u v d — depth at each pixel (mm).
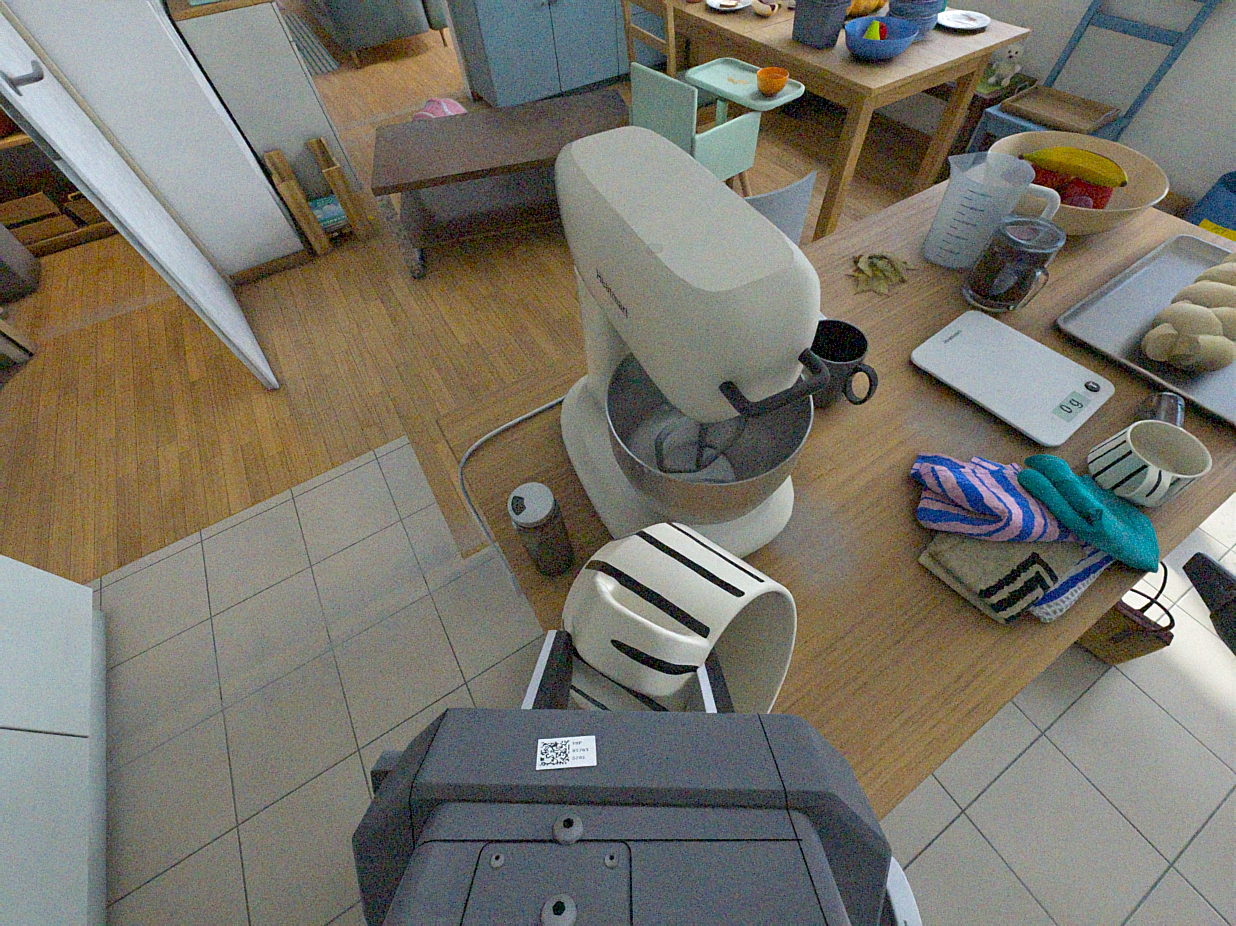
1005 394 687
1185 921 1047
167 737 1339
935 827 1154
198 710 1373
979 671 509
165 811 1244
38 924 960
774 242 357
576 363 786
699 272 342
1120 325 774
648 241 366
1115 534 515
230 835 1210
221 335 1811
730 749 116
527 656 1412
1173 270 840
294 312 2338
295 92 2413
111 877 1175
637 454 591
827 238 941
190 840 1208
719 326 327
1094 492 578
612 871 92
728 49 2214
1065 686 1305
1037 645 520
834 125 3137
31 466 1889
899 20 1823
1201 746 1218
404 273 2470
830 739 482
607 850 96
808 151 2967
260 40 2234
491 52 3077
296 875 1160
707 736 120
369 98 3736
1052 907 1069
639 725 123
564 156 453
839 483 641
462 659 1416
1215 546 1497
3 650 1148
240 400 2032
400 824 107
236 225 2313
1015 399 681
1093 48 2161
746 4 2184
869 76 1742
